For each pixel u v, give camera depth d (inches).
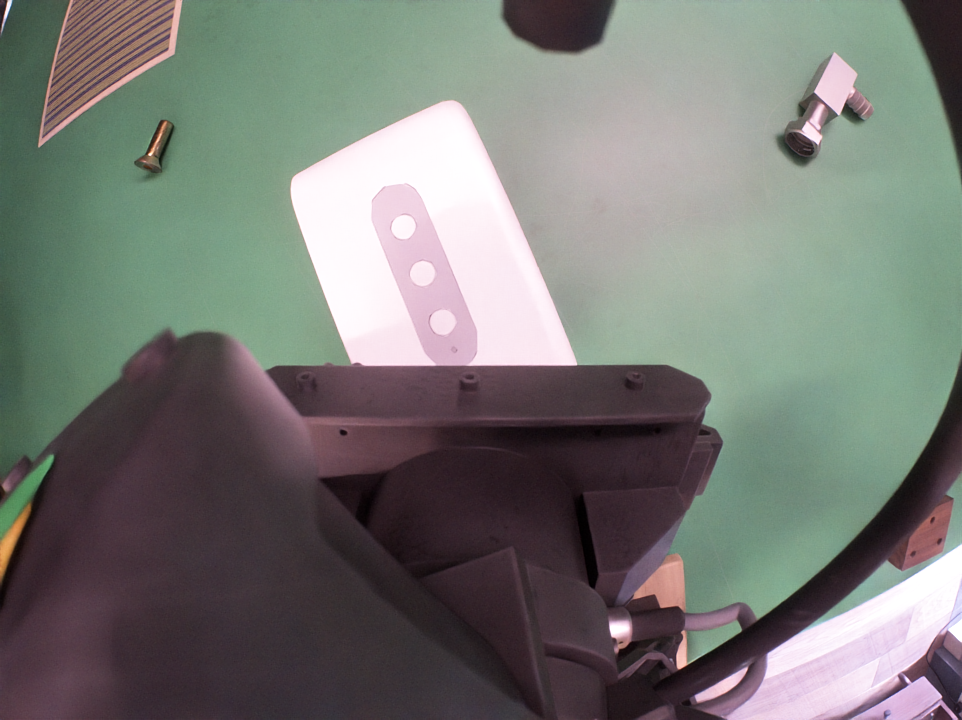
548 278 12.70
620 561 3.88
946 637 37.10
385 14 12.40
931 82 9.78
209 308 14.04
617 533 4.17
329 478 4.61
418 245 5.88
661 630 3.80
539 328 5.79
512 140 12.42
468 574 2.46
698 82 11.51
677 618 3.83
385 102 12.72
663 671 7.72
